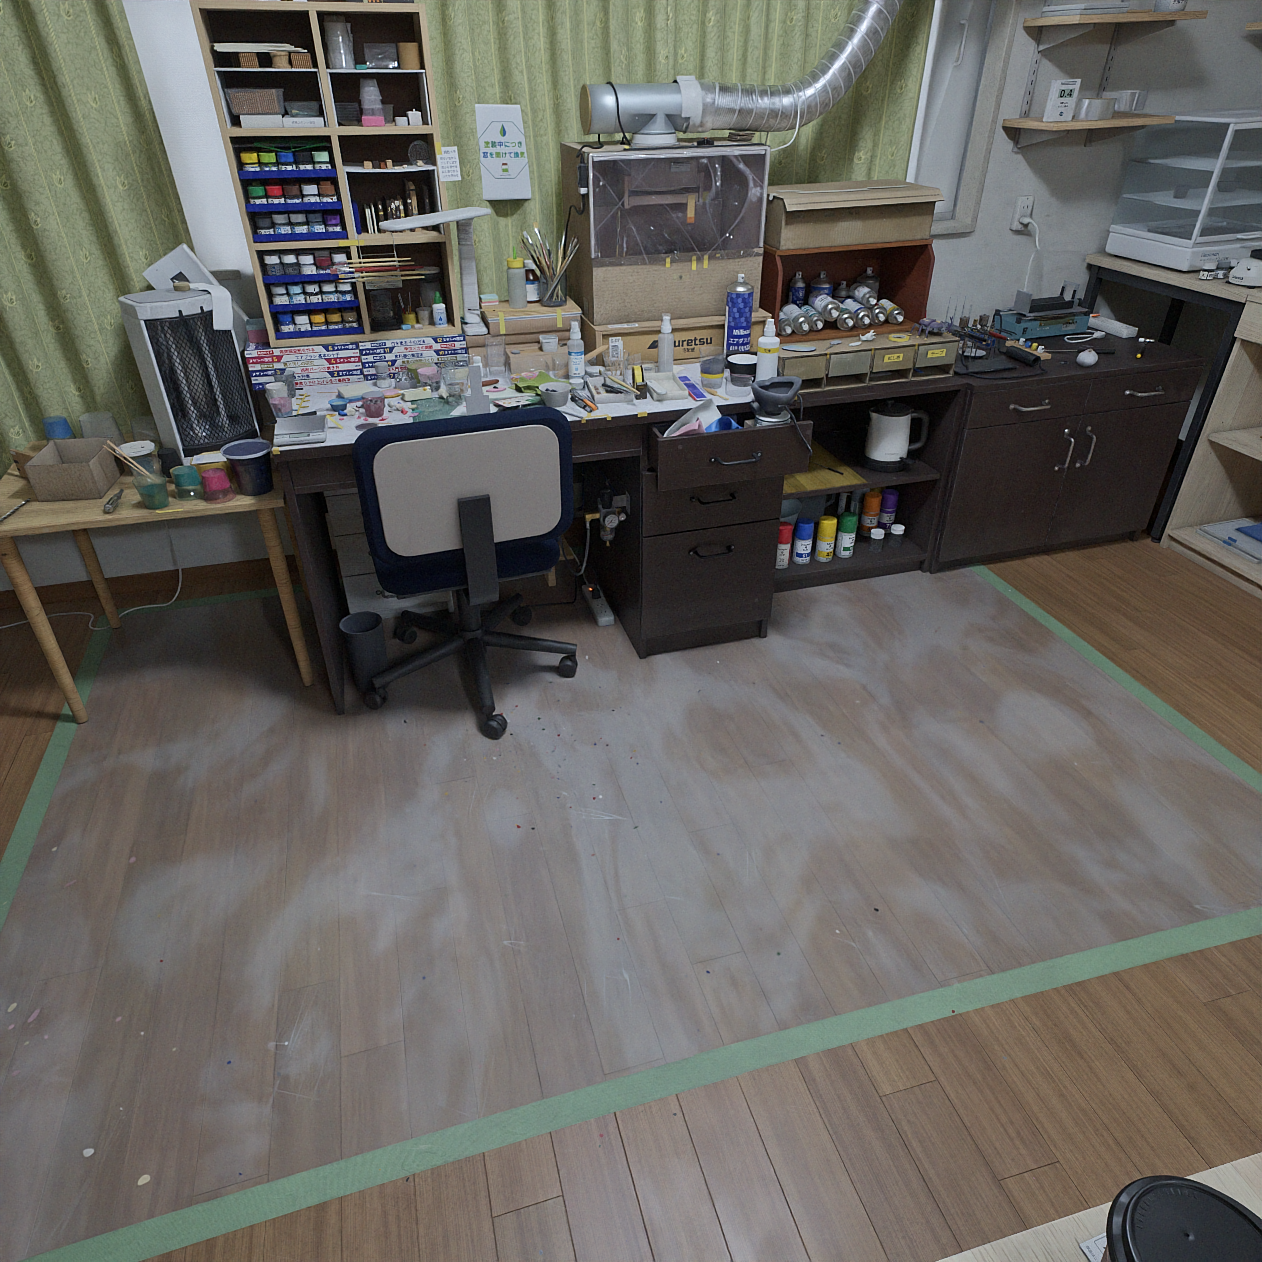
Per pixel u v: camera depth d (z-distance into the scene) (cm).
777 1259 121.8
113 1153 134.6
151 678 235.1
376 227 210.0
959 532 270.1
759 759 206.0
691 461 198.3
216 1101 140.6
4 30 196.8
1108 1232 49.3
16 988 158.2
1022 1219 126.0
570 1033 149.1
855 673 234.2
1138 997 154.6
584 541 287.9
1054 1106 138.9
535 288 230.2
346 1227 125.6
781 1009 152.5
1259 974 158.5
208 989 157.1
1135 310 320.2
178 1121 138.2
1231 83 286.1
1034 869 178.1
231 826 189.8
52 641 207.0
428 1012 152.6
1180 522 287.1
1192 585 271.0
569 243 233.2
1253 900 172.1
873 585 272.8
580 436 200.2
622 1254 122.4
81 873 179.6
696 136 243.3
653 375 217.8
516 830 187.7
